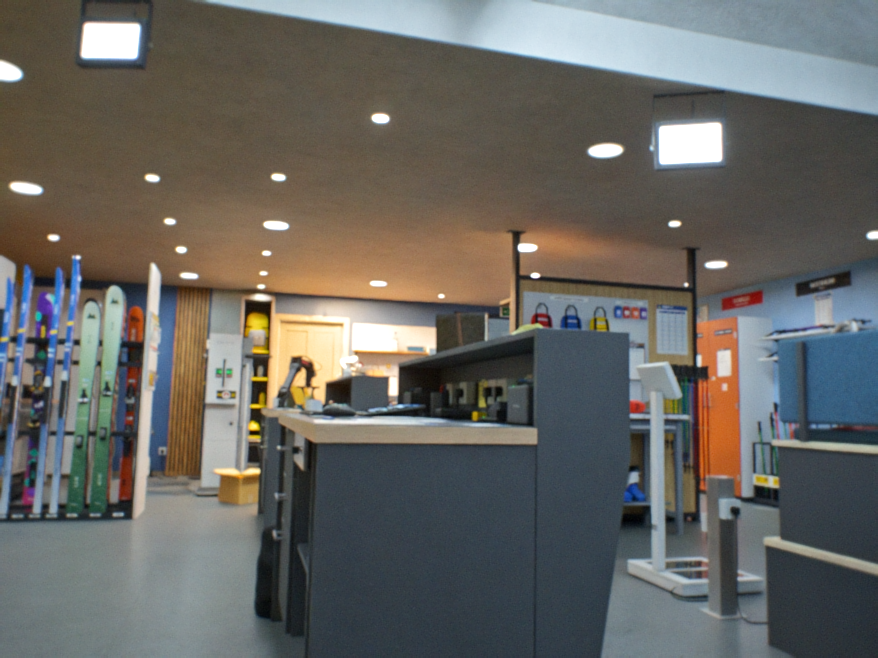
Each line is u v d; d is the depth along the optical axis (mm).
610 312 5895
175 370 8753
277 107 3461
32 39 2859
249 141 3920
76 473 5397
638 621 3079
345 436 1539
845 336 2561
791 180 4362
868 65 3391
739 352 7467
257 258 7091
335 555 1512
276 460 4382
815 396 2680
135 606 3129
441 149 3974
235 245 6527
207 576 3696
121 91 3322
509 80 3120
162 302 8815
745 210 5027
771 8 2938
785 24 3056
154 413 8659
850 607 2440
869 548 2411
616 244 6142
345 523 1524
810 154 3920
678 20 3044
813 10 2946
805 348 2738
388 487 1558
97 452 5452
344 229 5838
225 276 8149
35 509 5272
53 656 2500
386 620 1527
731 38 3180
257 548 4436
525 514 1638
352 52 2904
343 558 1516
